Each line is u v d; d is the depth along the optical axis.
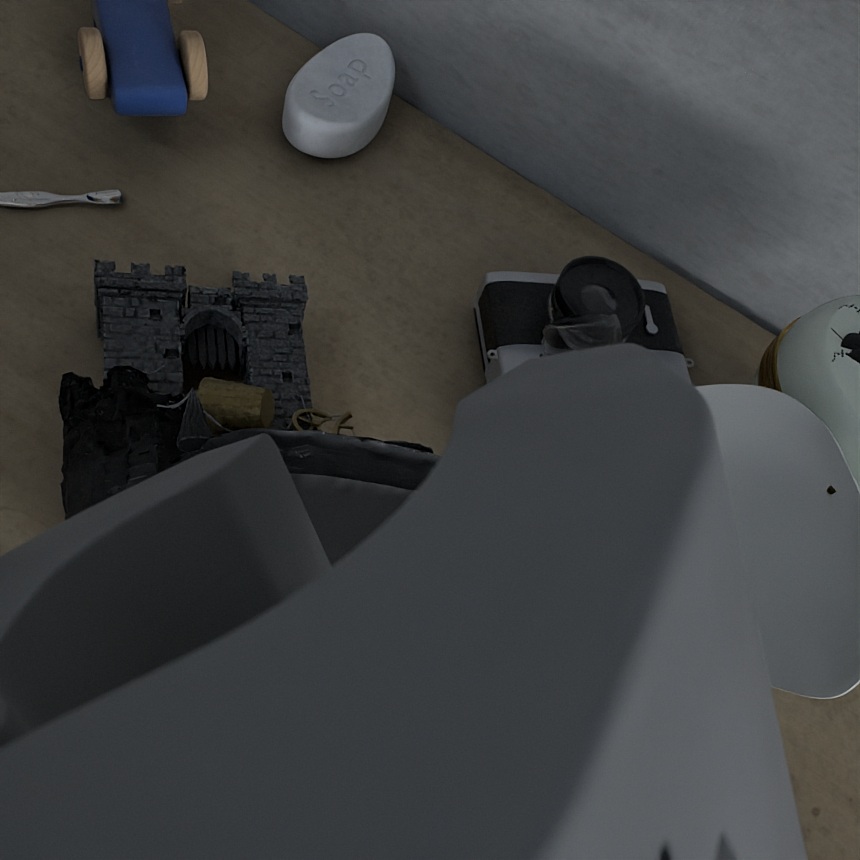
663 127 0.550
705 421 0.082
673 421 0.079
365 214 0.562
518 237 0.584
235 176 0.551
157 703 0.065
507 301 0.519
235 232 0.535
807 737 0.491
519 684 0.054
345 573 0.072
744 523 0.468
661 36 0.512
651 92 0.538
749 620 0.084
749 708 0.078
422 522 0.076
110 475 0.369
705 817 0.064
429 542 0.072
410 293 0.547
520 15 0.543
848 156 0.511
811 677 0.448
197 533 0.115
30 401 0.464
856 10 0.457
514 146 0.611
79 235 0.509
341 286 0.537
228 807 0.053
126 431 0.376
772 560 0.466
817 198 0.537
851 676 0.434
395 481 0.382
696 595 0.066
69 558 0.097
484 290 0.527
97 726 0.065
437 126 0.606
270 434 0.364
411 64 0.604
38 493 0.446
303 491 0.367
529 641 0.057
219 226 0.534
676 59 0.517
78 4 0.575
